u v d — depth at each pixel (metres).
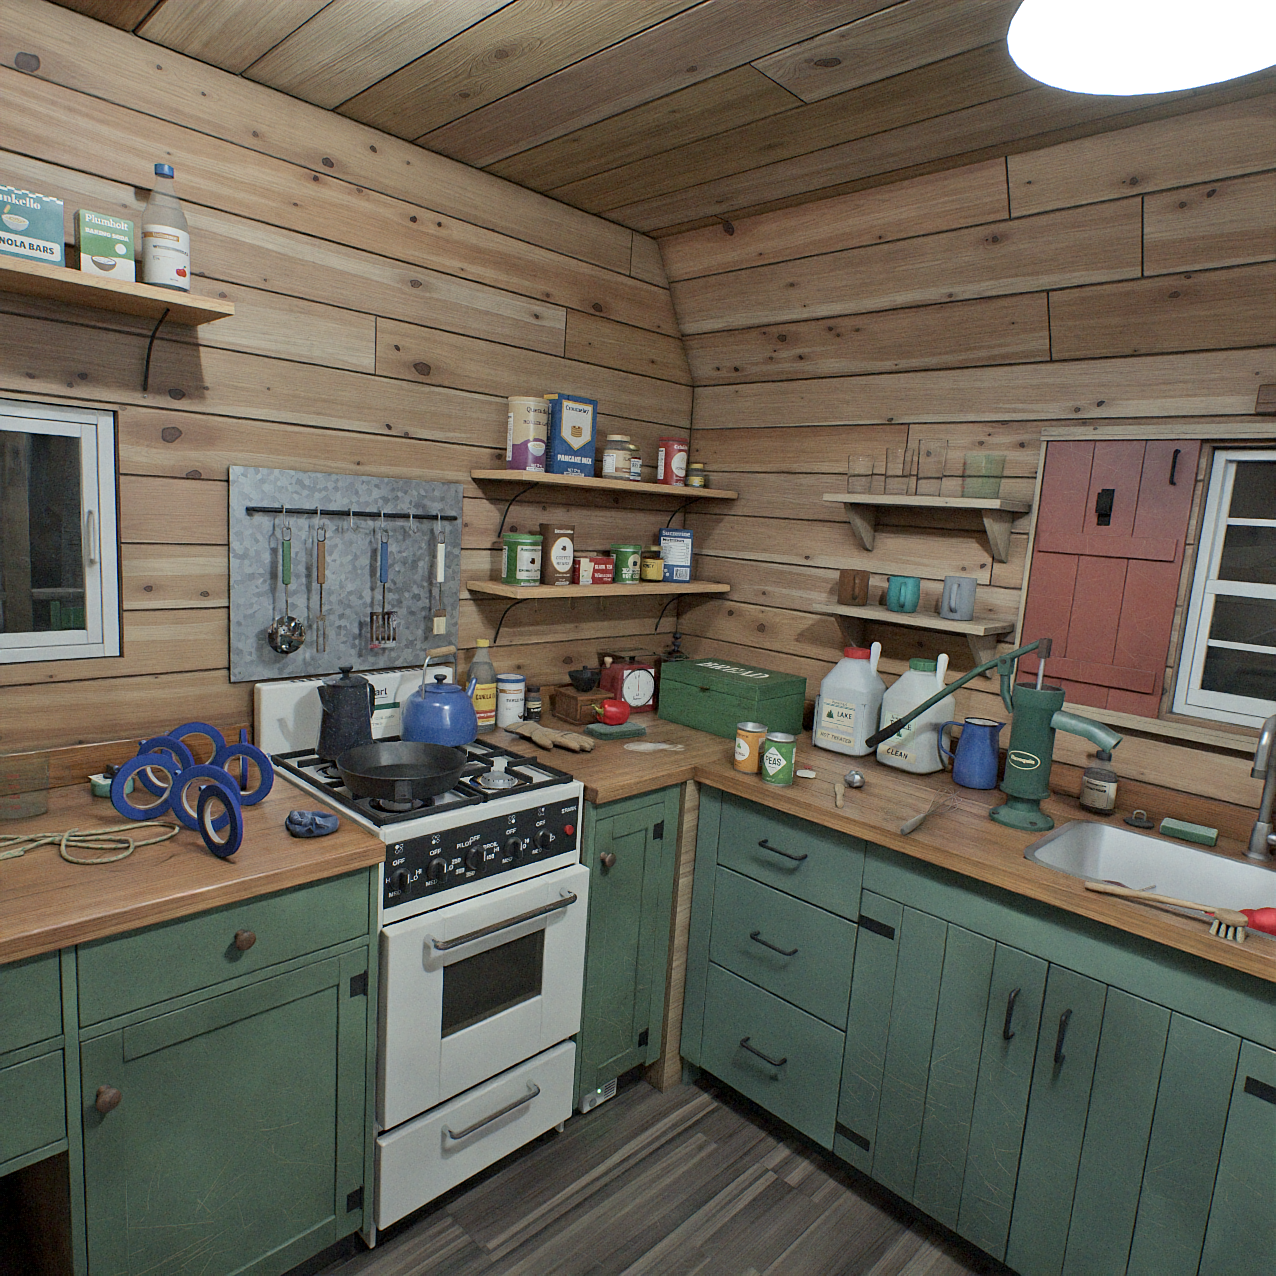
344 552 2.070
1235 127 1.633
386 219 2.031
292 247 1.890
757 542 2.727
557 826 1.898
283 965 1.464
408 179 2.054
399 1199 1.705
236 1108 1.451
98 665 1.747
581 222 2.436
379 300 2.050
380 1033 1.630
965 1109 1.728
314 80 1.765
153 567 1.791
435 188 2.107
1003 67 1.546
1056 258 1.951
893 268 2.211
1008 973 1.649
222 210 1.782
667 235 2.605
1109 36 0.874
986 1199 1.708
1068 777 2.088
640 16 1.461
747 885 2.088
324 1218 1.609
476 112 1.864
